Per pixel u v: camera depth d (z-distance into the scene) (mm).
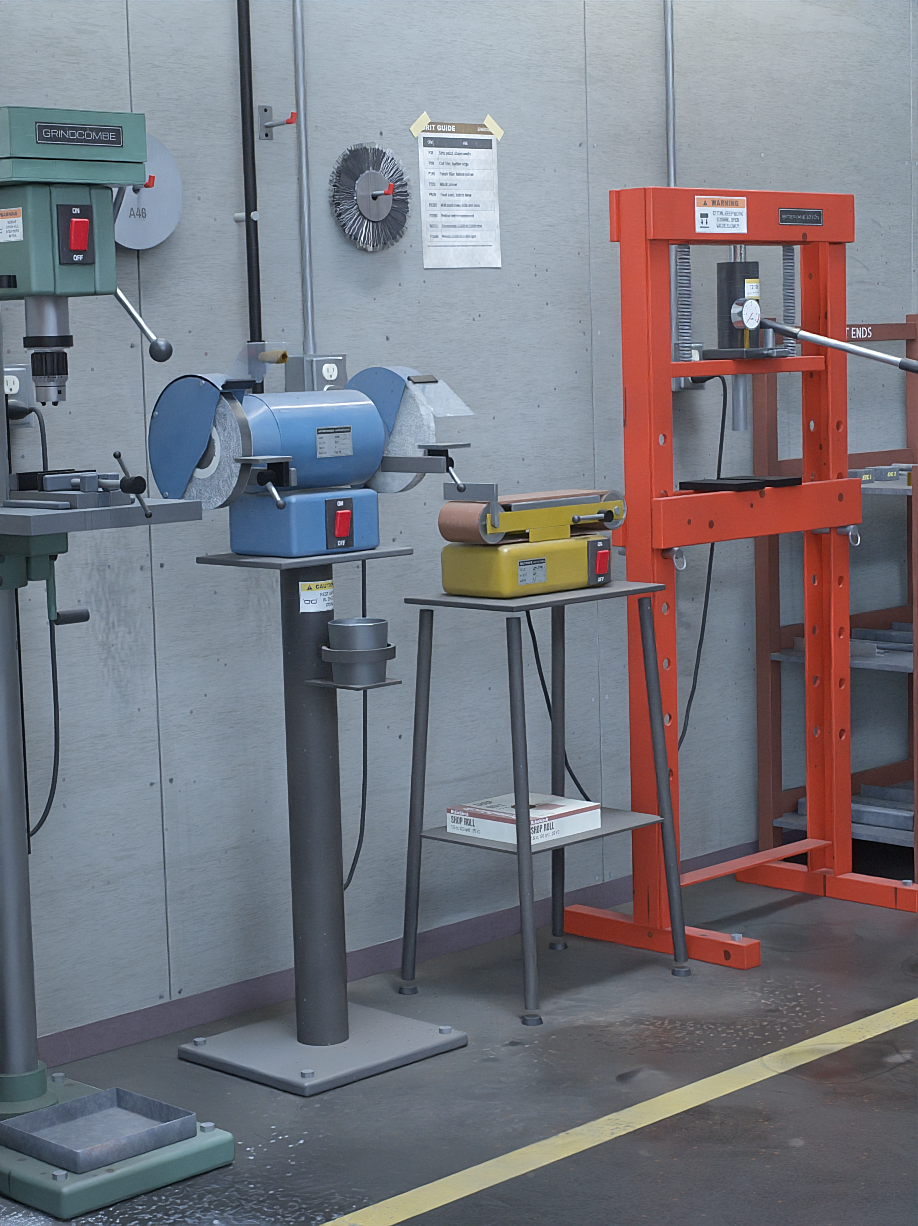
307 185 4330
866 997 4357
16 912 3621
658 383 4583
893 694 5808
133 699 4151
